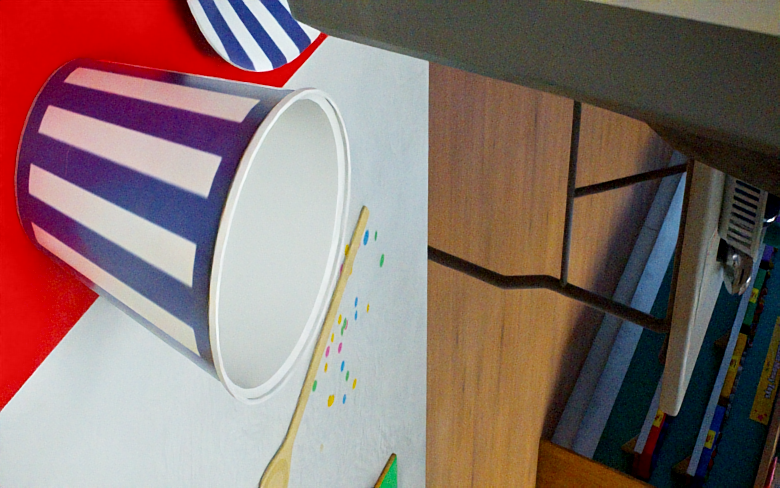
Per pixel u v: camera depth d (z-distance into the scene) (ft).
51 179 1.149
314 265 1.267
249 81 1.586
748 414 16.157
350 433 2.267
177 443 1.651
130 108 1.129
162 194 1.074
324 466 2.182
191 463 1.702
